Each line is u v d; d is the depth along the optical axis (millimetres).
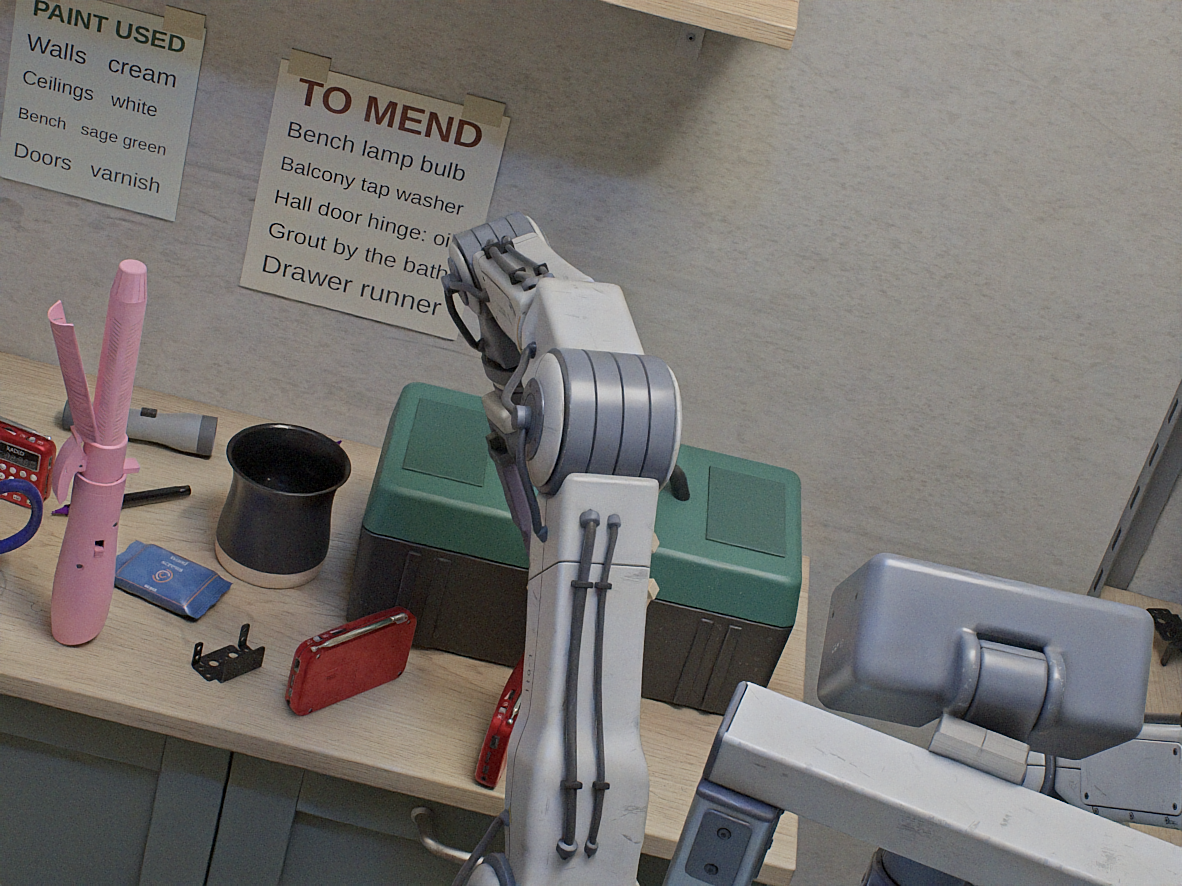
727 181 2165
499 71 2132
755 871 1179
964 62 2083
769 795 1148
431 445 2081
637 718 1480
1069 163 2122
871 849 2556
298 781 2007
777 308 2228
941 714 1210
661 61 2111
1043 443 2274
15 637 1990
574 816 1450
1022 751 1163
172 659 2013
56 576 1965
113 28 2145
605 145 2159
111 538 1944
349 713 2008
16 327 2324
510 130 2161
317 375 2318
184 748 2001
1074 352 2220
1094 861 1126
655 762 2047
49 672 1964
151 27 2141
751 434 2302
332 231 2230
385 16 2116
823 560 2369
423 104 2153
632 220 2196
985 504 2316
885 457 2300
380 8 2113
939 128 2117
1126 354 2215
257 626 2075
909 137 2125
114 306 1826
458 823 2013
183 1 2129
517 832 1476
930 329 2223
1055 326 2208
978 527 2330
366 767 1965
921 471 2304
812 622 2410
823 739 1156
